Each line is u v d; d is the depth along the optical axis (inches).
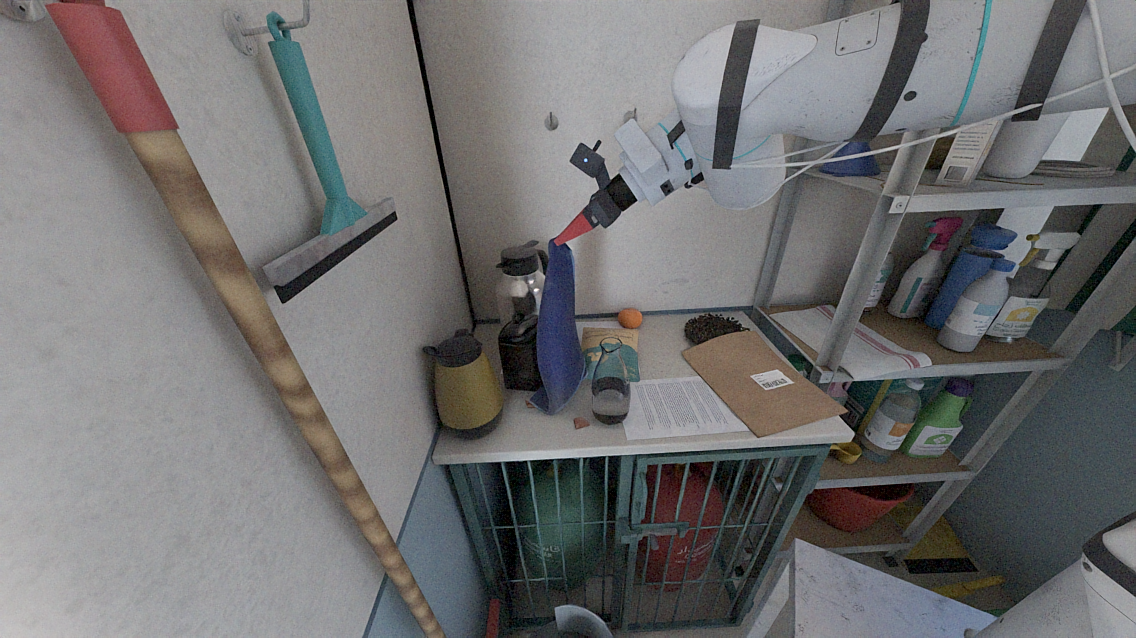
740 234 38.03
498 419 27.99
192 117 10.25
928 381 41.34
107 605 7.76
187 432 9.69
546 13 28.27
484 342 39.28
